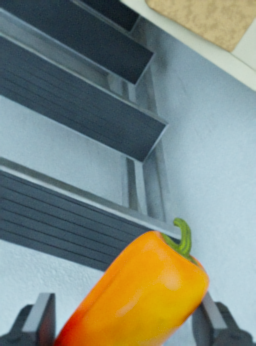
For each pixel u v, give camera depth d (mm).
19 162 715
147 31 1212
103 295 166
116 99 639
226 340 143
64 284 564
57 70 594
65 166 794
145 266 162
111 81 1311
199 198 692
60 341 172
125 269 166
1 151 709
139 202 858
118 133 666
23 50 571
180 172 772
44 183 431
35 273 548
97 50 813
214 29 389
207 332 157
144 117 664
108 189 824
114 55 828
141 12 393
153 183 657
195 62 890
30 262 557
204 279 164
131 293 159
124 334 158
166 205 617
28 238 451
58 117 627
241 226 585
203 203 678
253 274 534
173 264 161
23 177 421
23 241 452
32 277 540
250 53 437
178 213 726
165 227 512
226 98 739
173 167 799
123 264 169
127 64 843
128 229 484
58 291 548
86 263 490
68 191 445
